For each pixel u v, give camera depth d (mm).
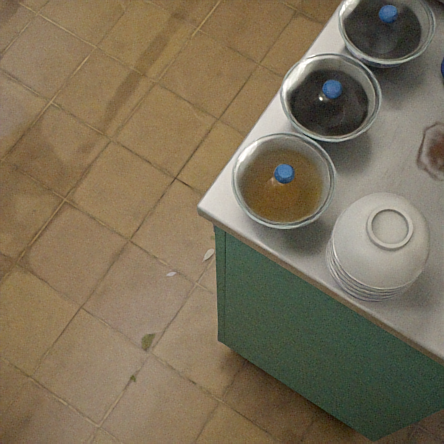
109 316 1840
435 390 1061
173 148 1993
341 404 1506
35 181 1964
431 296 944
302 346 1299
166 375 1790
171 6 2145
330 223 979
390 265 862
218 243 1086
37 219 1928
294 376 1548
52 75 2072
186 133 2007
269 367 1623
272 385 1779
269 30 2115
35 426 1753
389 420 1377
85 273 1878
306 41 2101
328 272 956
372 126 1026
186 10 2140
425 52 1065
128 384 1783
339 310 1016
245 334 1489
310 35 2108
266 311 1246
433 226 976
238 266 1124
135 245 1902
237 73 2068
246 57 2085
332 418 1752
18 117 2029
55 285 1868
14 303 1853
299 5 2142
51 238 1910
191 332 1824
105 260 1889
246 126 2013
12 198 1949
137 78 2066
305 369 1434
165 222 1922
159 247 1899
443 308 939
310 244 969
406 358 1018
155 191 1951
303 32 2111
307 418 1753
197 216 1927
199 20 2128
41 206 1940
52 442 1740
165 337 1821
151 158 1983
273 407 1762
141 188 1955
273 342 1403
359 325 1019
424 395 1113
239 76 2065
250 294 1216
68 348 1814
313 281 962
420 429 1742
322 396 1549
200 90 2051
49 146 1998
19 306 1851
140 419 1756
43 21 2132
